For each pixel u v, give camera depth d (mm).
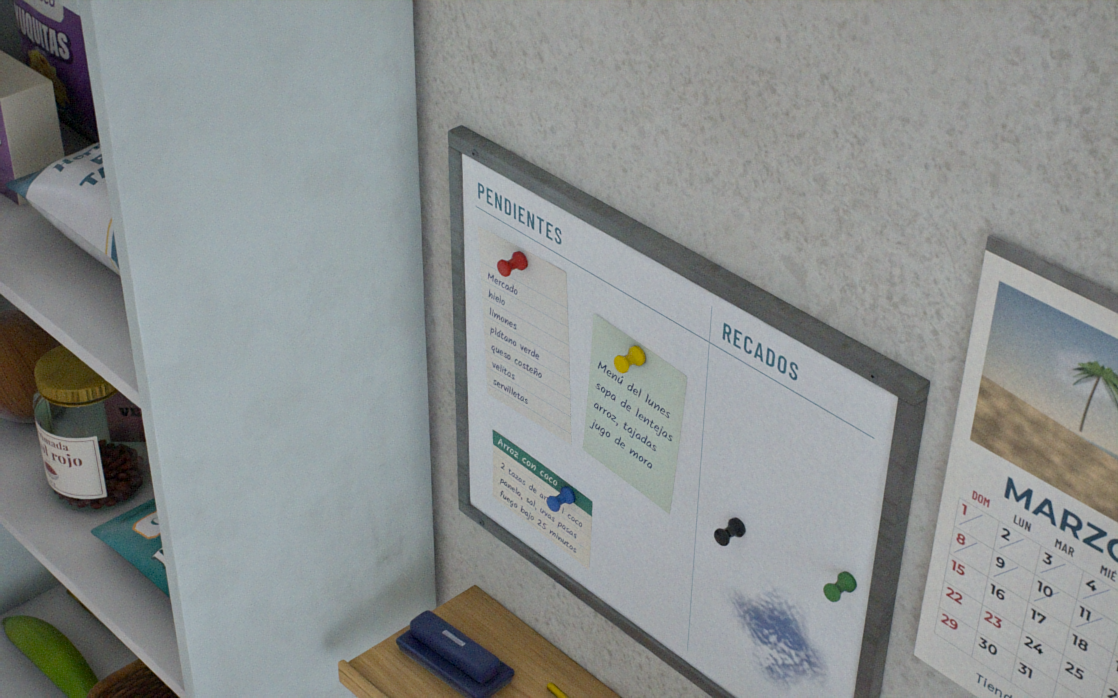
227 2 1267
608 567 1507
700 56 1200
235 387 1436
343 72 1372
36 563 2172
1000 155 1047
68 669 2025
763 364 1257
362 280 1486
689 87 1220
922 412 1170
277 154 1361
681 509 1397
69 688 2020
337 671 1691
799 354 1225
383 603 1695
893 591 1260
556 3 1288
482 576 1698
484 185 1422
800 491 1282
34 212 1644
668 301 1308
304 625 1627
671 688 1532
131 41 1225
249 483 1496
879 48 1083
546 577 1612
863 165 1130
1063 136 1009
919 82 1070
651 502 1424
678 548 1421
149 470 1870
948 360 1142
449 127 1448
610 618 1529
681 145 1249
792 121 1161
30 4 1690
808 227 1188
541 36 1316
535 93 1347
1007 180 1050
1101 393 1052
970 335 1111
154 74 1250
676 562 1431
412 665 1622
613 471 1445
